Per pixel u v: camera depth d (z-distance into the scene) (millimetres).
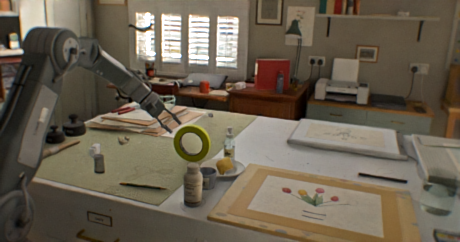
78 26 4053
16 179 723
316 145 1425
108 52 4300
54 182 1079
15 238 709
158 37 3990
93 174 1137
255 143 1457
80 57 871
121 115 1632
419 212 983
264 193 1030
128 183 1068
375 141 1465
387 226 888
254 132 1590
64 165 1194
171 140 1456
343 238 834
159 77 3991
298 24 3193
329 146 1408
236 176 1160
